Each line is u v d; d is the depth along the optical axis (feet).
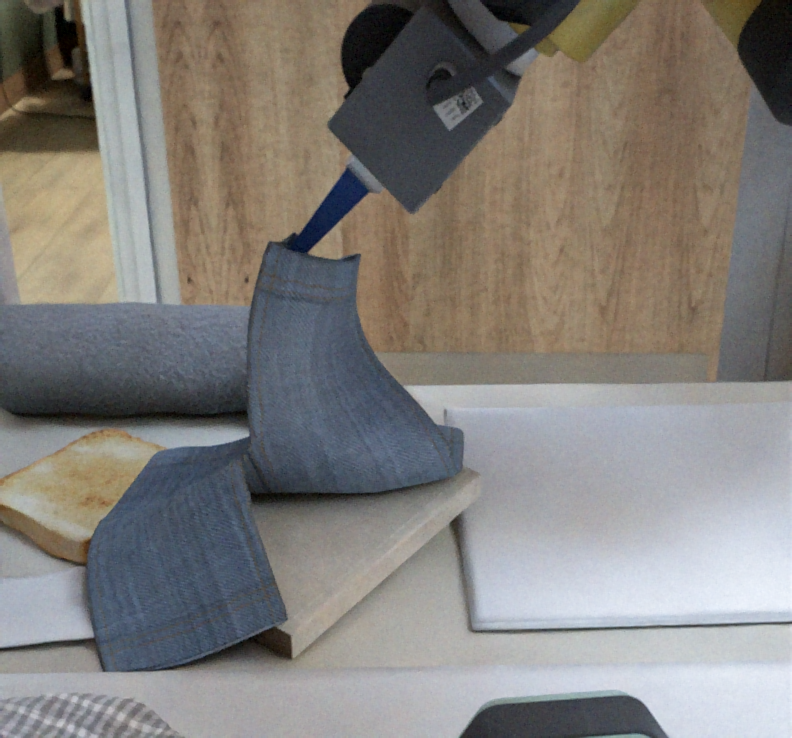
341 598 2.108
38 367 2.758
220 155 6.574
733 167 6.525
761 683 1.978
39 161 14.920
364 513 2.270
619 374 7.090
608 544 2.340
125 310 2.794
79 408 2.825
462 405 2.925
